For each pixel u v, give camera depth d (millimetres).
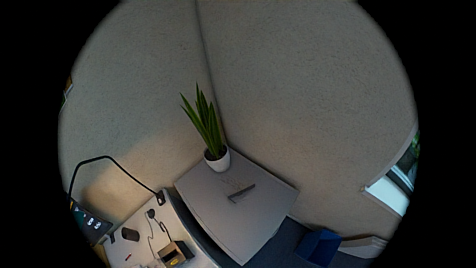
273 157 532
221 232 369
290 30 154
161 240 286
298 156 402
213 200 493
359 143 177
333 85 174
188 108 331
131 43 142
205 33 316
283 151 454
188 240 313
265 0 111
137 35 139
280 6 110
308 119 286
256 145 581
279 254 588
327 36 104
